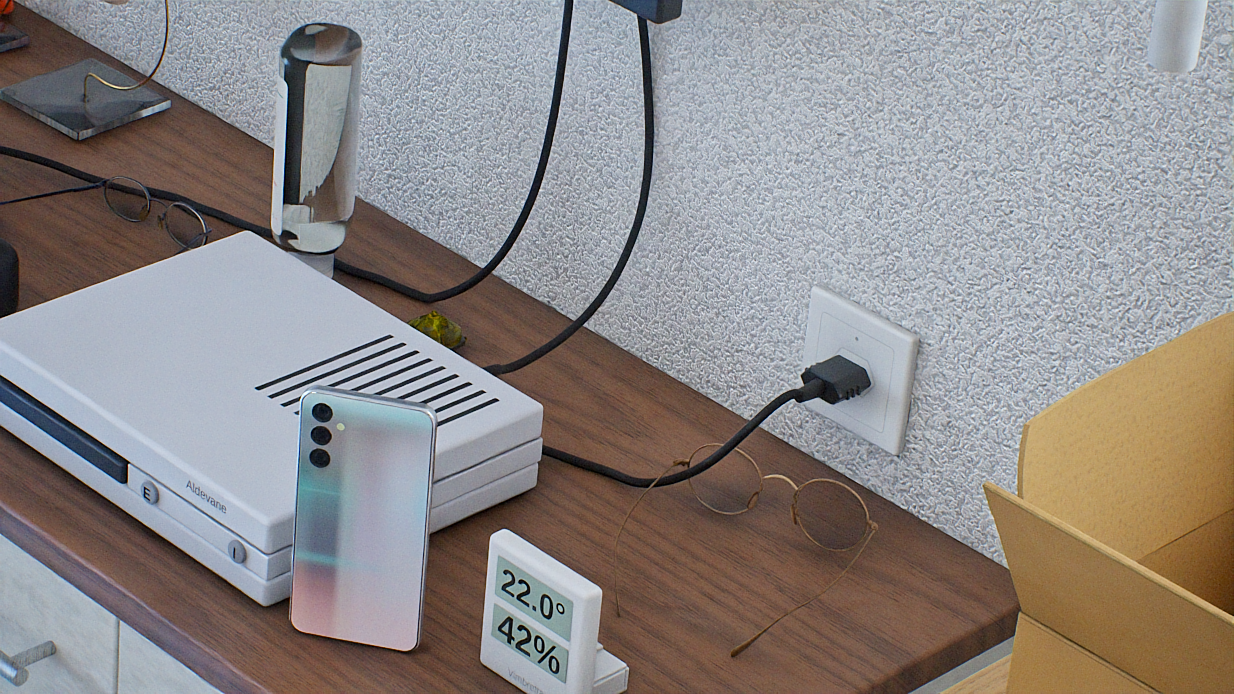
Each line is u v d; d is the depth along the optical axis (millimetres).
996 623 2197
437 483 2197
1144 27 2048
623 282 2426
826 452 2334
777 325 2332
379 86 2549
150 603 2133
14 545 2222
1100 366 2146
